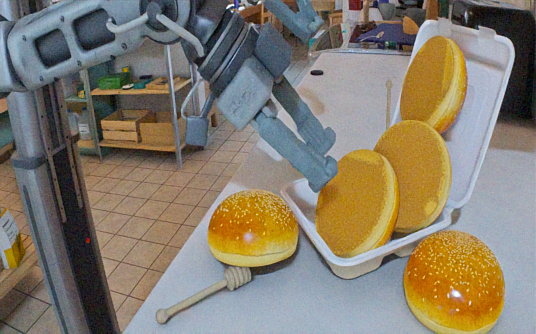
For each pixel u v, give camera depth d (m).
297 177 0.615
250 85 0.344
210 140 3.471
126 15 0.339
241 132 3.648
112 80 3.087
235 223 0.403
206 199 2.649
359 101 0.916
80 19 0.358
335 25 2.053
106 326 1.008
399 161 0.443
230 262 0.404
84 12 0.342
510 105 0.754
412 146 0.434
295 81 5.054
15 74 0.385
